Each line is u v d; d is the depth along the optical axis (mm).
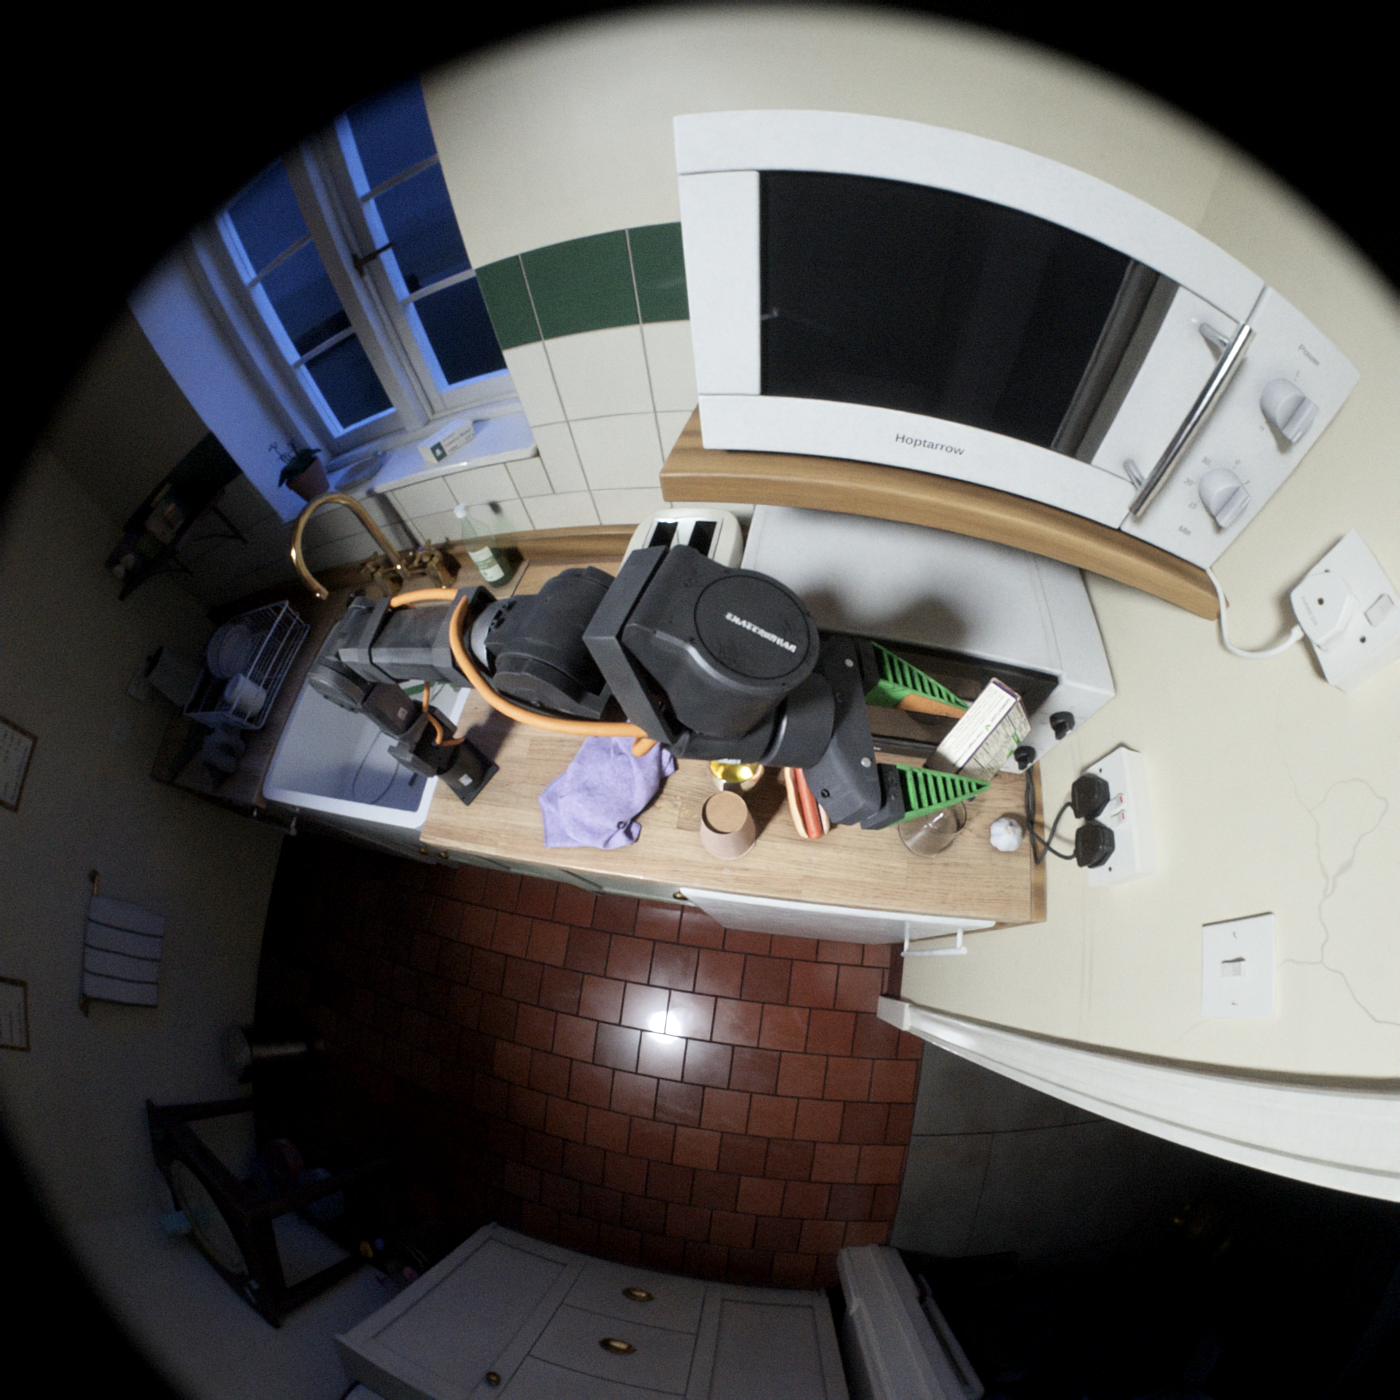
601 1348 676
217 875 1051
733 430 268
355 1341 350
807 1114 1317
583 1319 778
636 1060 1367
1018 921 625
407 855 1315
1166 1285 929
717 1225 1192
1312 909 193
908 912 631
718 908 832
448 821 654
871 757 262
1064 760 610
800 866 635
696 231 123
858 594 455
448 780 611
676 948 1478
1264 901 245
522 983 1434
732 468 298
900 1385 508
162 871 779
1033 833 600
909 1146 1278
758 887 626
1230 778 297
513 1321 685
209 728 719
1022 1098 1305
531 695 211
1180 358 121
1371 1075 100
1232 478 171
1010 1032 633
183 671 692
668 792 666
